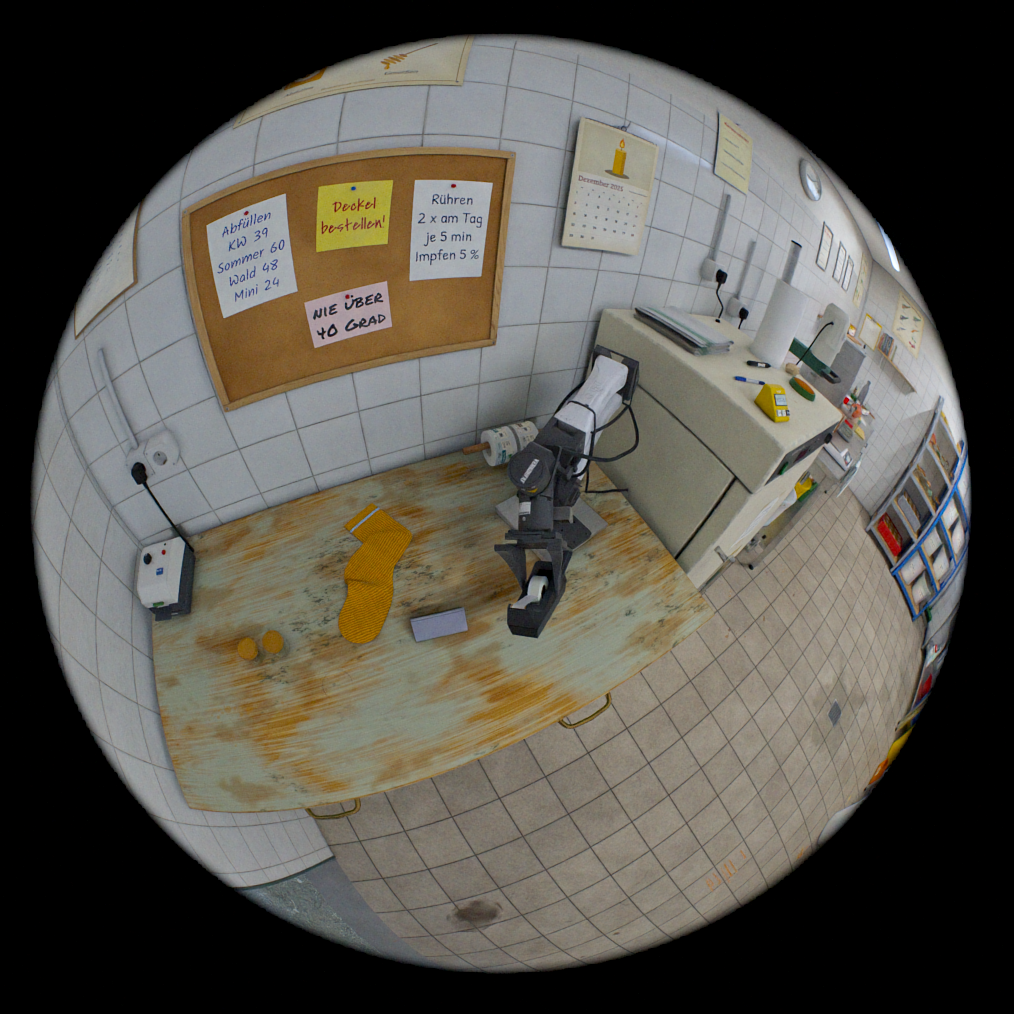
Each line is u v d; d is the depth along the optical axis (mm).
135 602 532
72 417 295
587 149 463
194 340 449
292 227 405
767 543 1732
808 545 2013
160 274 304
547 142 449
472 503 889
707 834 879
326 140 301
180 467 600
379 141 350
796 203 673
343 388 711
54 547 214
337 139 310
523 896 747
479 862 864
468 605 717
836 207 660
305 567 727
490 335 767
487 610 713
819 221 766
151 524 629
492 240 595
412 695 586
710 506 722
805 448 622
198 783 347
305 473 817
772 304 695
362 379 719
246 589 667
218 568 685
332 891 625
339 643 630
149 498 585
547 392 1003
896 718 892
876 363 1815
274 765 443
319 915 458
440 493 900
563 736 1251
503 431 892
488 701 594
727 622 1617
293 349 580
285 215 379
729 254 840
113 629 393
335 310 568
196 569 670
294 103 178
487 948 481
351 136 317
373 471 924
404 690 590
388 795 1023
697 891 624
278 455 740
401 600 708
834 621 1597
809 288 1149
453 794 1062
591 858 877
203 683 505
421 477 929
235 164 236
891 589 1753
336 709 545
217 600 634
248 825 483
